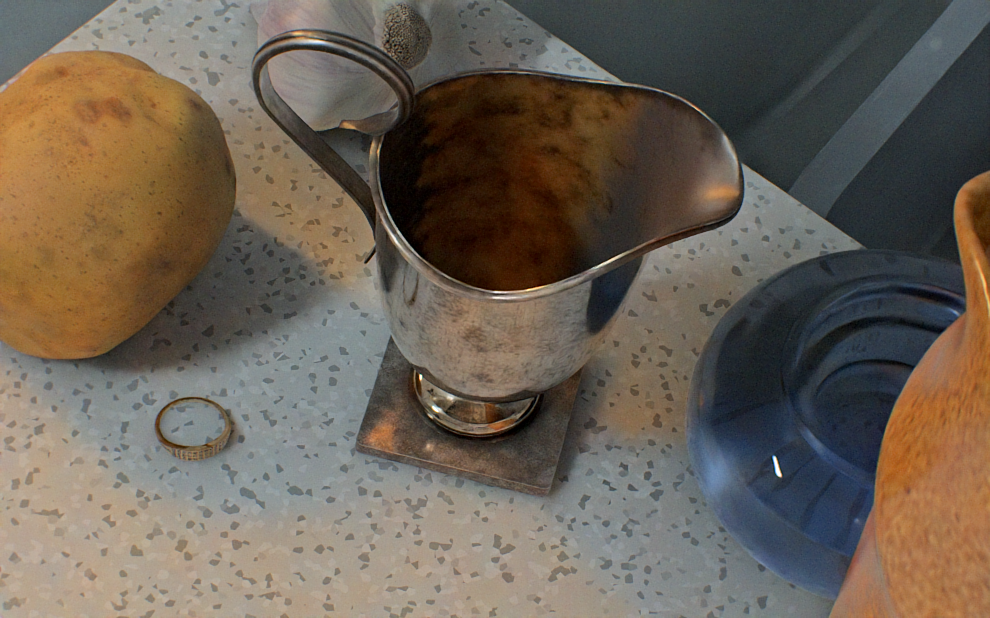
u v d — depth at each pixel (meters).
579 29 0.902
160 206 0.620
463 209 0.632
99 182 0.613
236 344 0.668
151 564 0.629
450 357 0.590
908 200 1.054
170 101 0.631
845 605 0.499
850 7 1.162
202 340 0.668
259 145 0.706
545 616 0.633
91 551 0.629
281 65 0.672
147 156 0.618
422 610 0.631
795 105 1.161
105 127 0.618
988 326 0.411
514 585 0.637
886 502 0.446
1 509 0.633
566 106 0.598
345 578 0.633
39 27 1.822
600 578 0.641
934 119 1.023
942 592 0.427
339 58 0.669
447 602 0.633
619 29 0.935
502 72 0.589
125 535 0.633
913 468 0.439
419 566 0.637
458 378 0.600
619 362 0.679
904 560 0.437
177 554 0.632
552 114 0.602
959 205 0.431
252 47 0.725
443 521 0.645
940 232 1.123
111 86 0.628
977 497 0.412
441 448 0.651
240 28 0.729
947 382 0.434
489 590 0.636
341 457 0.653
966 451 0.416
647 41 0.968
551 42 0.739
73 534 0.631
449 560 0.639
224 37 0.726
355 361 0.670
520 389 0.604
